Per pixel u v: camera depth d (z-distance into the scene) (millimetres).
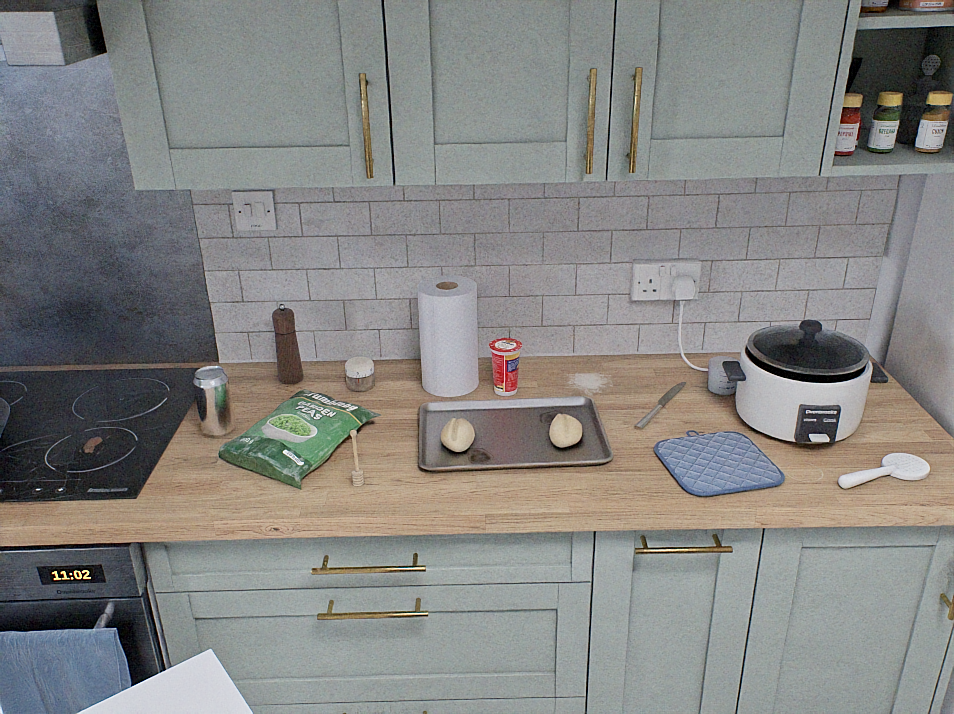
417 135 1466
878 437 1664
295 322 1967
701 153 1486
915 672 1688
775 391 1599
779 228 1884
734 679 1692
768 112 1465
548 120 1465
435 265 1910
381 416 1768
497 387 1834
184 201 1839
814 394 1569
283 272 1913
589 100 1404
